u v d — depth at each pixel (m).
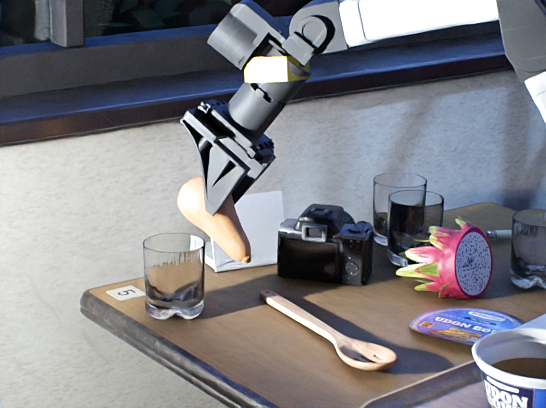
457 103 2.271
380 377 1.619
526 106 2.366
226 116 1.718
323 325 1.730
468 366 1.614
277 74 1.688
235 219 1.748
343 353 1.643
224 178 1.712
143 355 2.031
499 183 2.375
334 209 1.922
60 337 1.940
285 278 1.926
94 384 1.993
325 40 1.659
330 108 2.119
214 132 1.698
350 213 2.195
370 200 2.213
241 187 1.786
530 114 2.377
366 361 1.637
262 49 1.698
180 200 1.749
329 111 2.119
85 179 1.900
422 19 1.636
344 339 1.689
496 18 1.610
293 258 1.914
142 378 2.040
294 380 1.607
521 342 1.555
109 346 1.992
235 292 1.872
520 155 2.388
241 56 1.694
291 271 1.920
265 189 2.085
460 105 2.276
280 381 1.604
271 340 1.718
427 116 2.239
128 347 2.012
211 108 1.708
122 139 1.919
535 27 1.588
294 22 1.662
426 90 2.224
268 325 1.764
